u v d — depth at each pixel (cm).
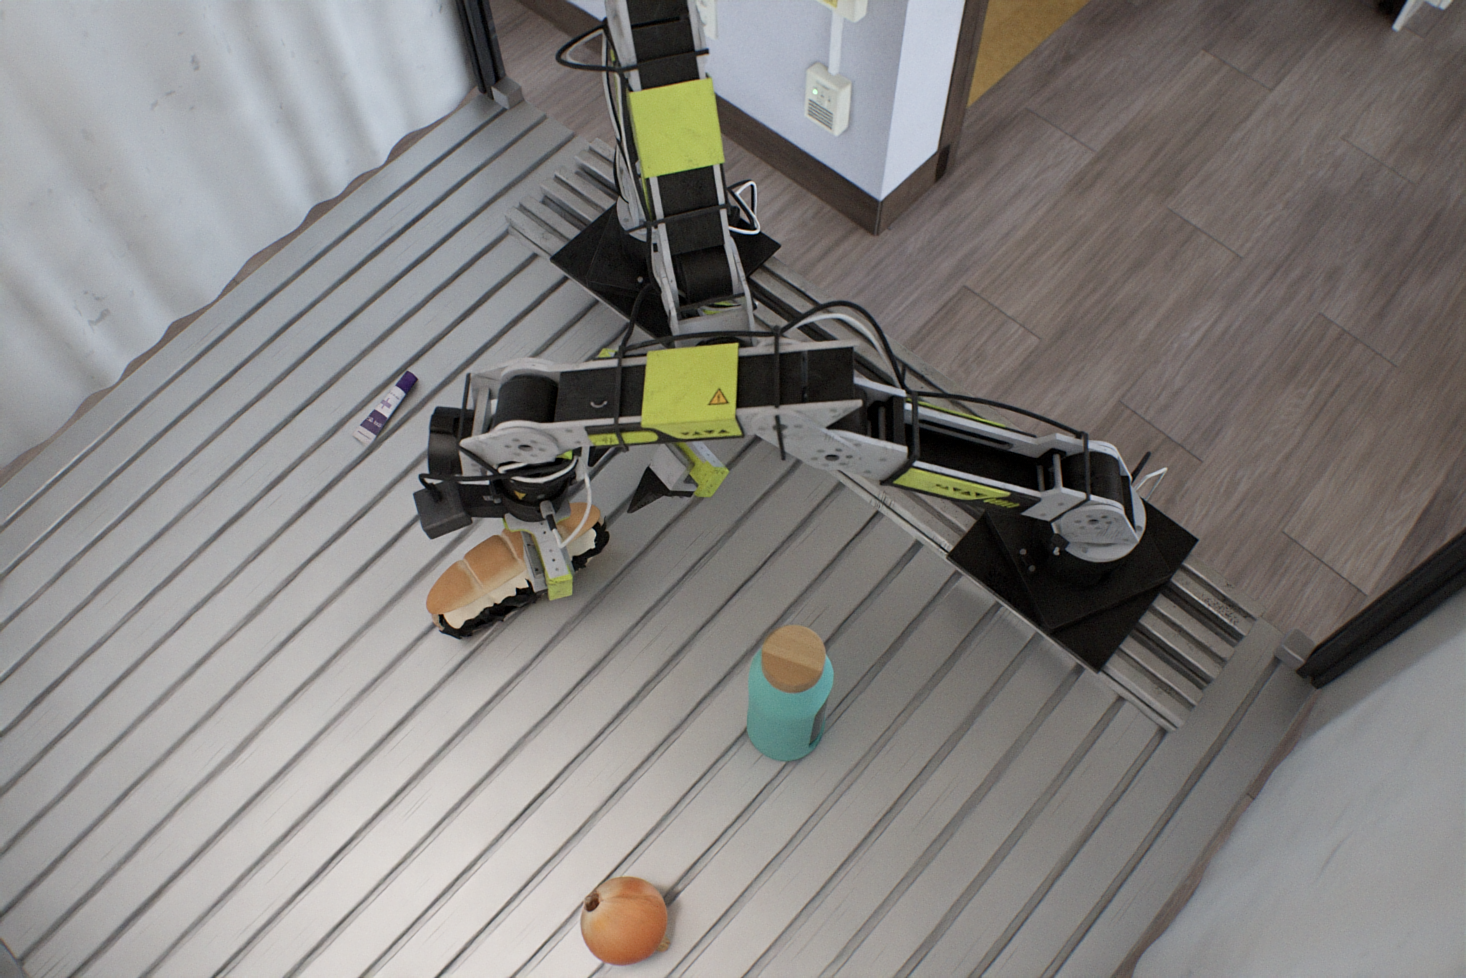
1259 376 217.5
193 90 120.3
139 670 120.0
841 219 235.9
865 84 202.9
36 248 116.7
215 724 117.3
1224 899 94.4
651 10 92.9
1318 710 112.3
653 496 115.2
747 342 106.7
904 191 229.2
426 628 121.5
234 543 126.2
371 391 134.2
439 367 135.3
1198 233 232.6
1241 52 255.5
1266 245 231.0
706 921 107.8
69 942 107.7
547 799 113.3
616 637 120.4
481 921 108.3
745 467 128.5
